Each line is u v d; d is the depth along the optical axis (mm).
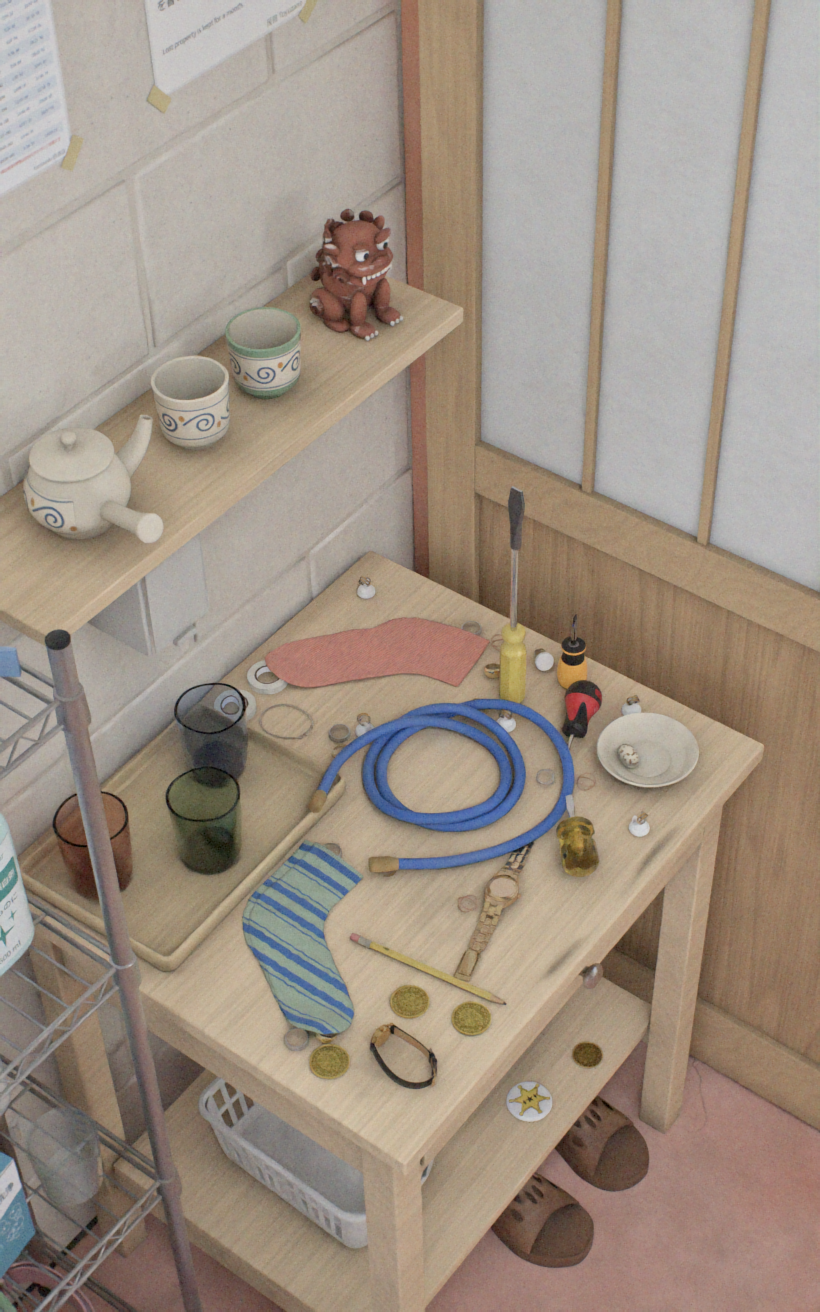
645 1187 2628
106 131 1745
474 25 1925
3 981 2191
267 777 2154
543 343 2141
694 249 1937
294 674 2260
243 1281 2544
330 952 1987
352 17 1962
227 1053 1923
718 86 1809
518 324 2148
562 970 1971
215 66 1826
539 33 1899
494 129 2006
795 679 2202
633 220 1963
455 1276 2543
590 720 2212
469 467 2317
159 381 1859
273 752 2178
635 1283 2532
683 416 2077
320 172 2028
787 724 2254
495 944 1995
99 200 1776
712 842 2283
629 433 2141
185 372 1876
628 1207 2608
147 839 2095
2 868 1685
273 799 2131
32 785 2084
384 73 2046
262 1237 2347
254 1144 2431
